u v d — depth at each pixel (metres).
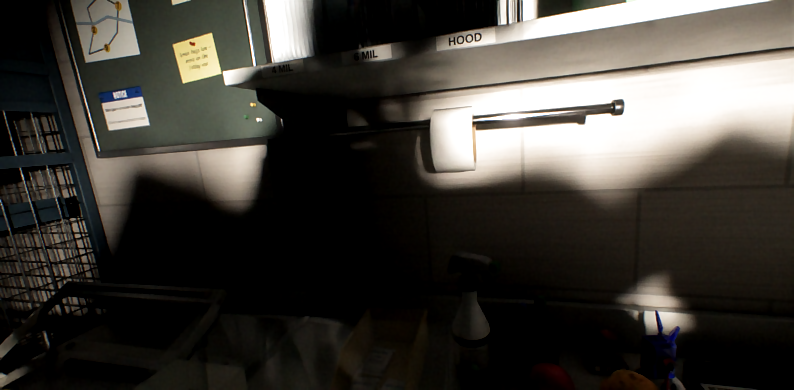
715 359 0.588
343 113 0.660
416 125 0.528
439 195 0.684
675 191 0.570
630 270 0.615
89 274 1.040
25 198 1.046
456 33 0.324
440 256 0.711
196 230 0.885
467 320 0.568
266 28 0.690
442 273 0.718
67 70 0.888
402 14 0.405
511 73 0.496
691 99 0.538
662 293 0.608
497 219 0.662
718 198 0.556
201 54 0.750
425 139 0.667
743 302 0.578
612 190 0.595
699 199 0.563
